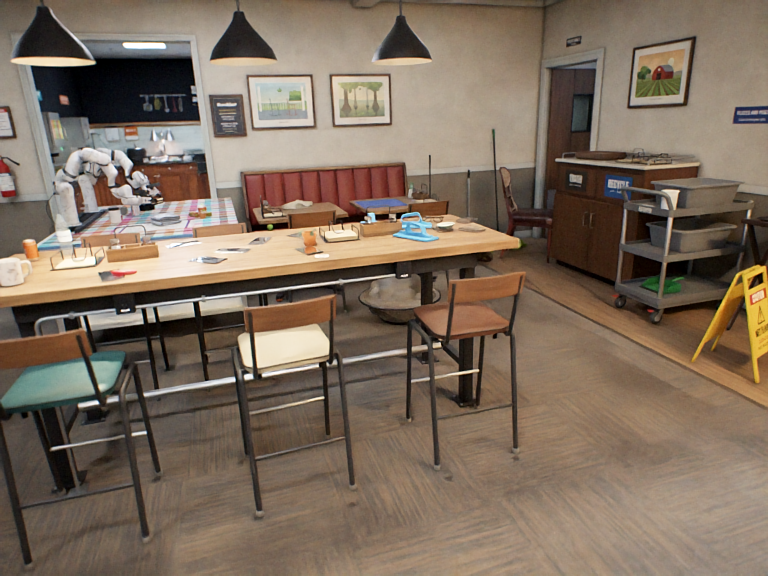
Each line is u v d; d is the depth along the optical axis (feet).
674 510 6.712
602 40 16.908
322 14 17.214
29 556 6.118
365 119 18.579
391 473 7.604
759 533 6.302
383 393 9.849
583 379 10.111
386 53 7.953
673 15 14.274
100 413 9.333
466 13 18.662
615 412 8.957
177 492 7.363
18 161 15.766
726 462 7.590
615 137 16.898
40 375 6.218
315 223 13.012
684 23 13.982
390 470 7.670
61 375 6.170
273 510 6.955
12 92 15.242
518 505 6.892
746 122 12.693
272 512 6.919
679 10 14.077
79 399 5.862
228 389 10.201
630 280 13.767
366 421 8.947
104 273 7.143
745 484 7.132
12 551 6.422
